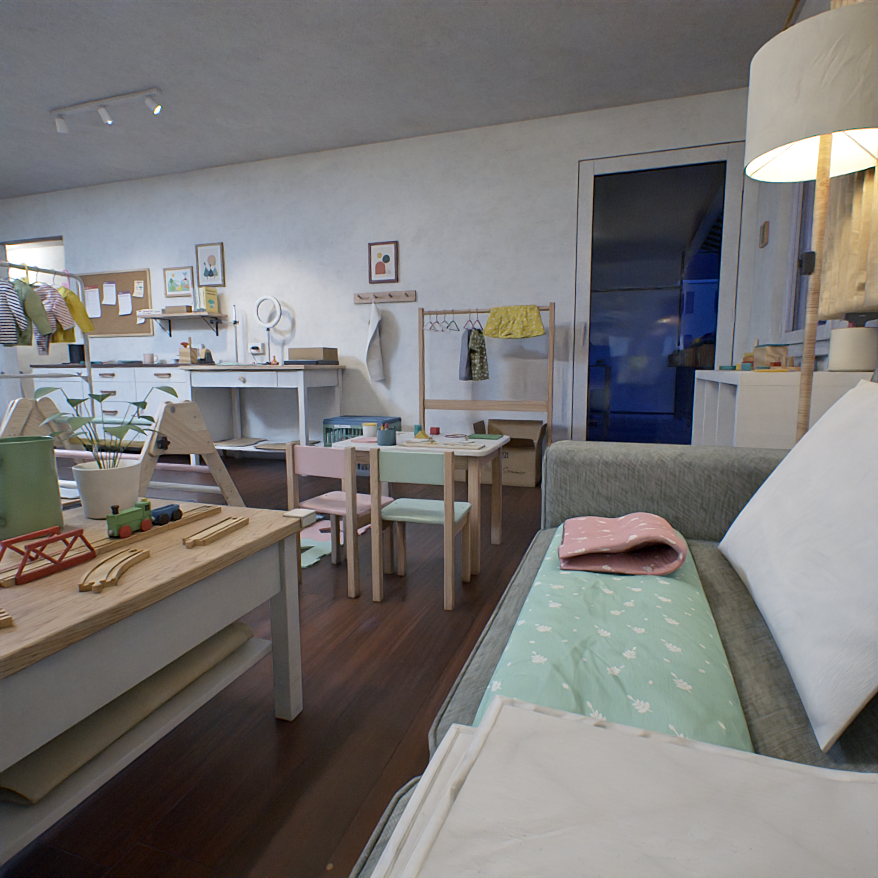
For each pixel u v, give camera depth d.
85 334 3.110
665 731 0.472
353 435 3.911
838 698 0.497
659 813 0.325
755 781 0.352
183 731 1.172
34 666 0.679
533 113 3.590
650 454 1.150
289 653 1.184
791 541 0.691
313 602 1.813
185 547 0.974
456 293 3.996
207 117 3.629
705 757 0.373
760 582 0.714
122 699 0.920
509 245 3.830
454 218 3.933
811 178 1.411
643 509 1.155
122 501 1.171
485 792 0.341
